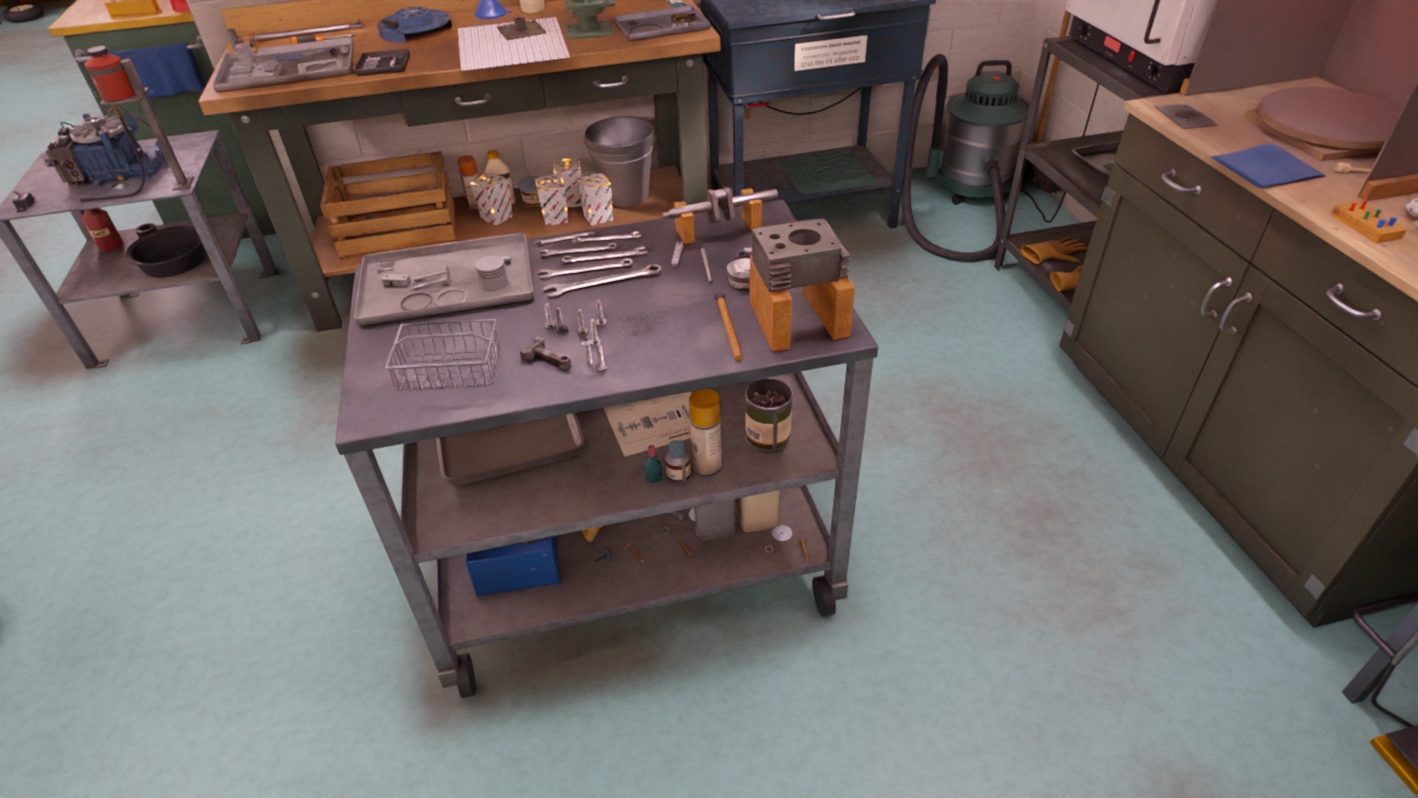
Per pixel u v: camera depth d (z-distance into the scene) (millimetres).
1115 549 2311
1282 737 1908
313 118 2720
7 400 2980
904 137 3332
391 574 2348
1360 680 1924
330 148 3330
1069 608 2179
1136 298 2432
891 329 3077
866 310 3169
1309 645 2074
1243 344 2083
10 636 2247
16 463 2740
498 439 2020
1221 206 2062
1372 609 1894
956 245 3476
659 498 1863
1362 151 2015
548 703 2042
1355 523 1859
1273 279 1963
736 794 1863
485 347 1681
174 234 3141
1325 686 1994
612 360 1638
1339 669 2025
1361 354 1773
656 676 2084
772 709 2007
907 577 2271
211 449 2752
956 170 3623
